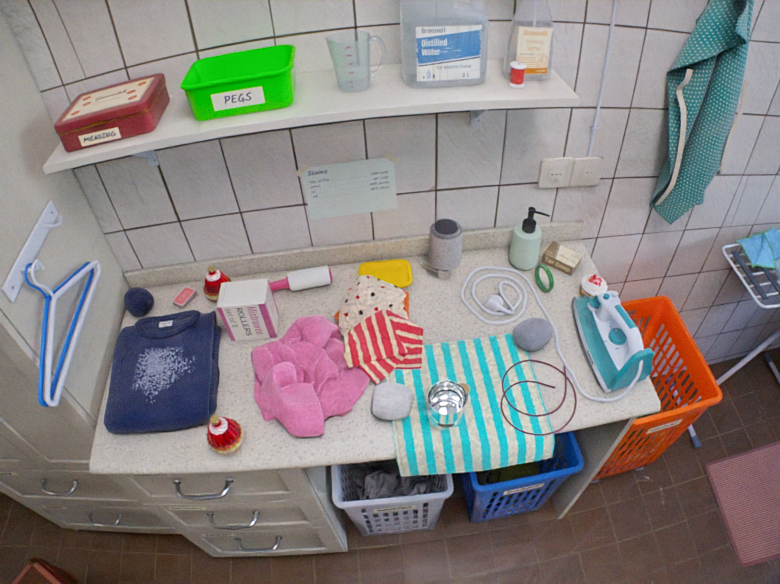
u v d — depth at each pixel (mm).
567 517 1649
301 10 843
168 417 957
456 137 1091
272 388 968
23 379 845
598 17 896
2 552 1523
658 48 950
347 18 867
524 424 969
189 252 1235
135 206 1107
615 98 1044
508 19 896
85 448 1070
